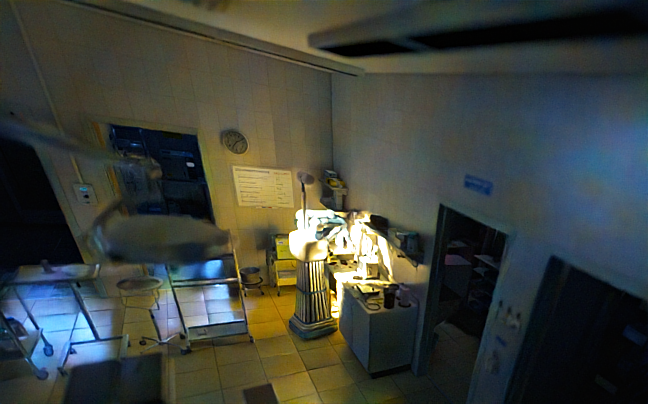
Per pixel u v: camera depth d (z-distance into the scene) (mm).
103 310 4217
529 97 2127
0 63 3139
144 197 1602
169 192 6995
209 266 5716
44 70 3290
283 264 5486
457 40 1388
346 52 2233
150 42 3563
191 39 3710
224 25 2603
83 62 3393
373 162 4035
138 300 4527
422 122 3093
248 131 4381
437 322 4235
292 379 3763
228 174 4496
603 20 899
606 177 1832
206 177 4375
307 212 3967
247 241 5027
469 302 5929
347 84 4206
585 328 2931
